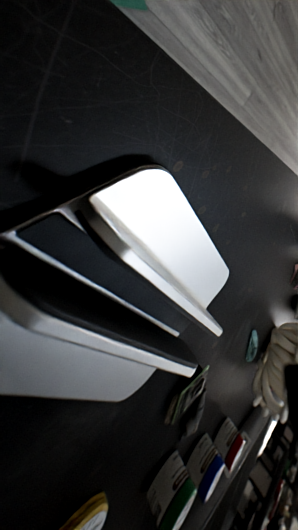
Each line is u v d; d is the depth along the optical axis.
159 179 0.101
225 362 0.239
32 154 0.070
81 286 0.079
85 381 0.096
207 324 0.121
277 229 0.267
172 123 0.110
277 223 0.262
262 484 3.662
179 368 0.109
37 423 0.093
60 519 0.114
